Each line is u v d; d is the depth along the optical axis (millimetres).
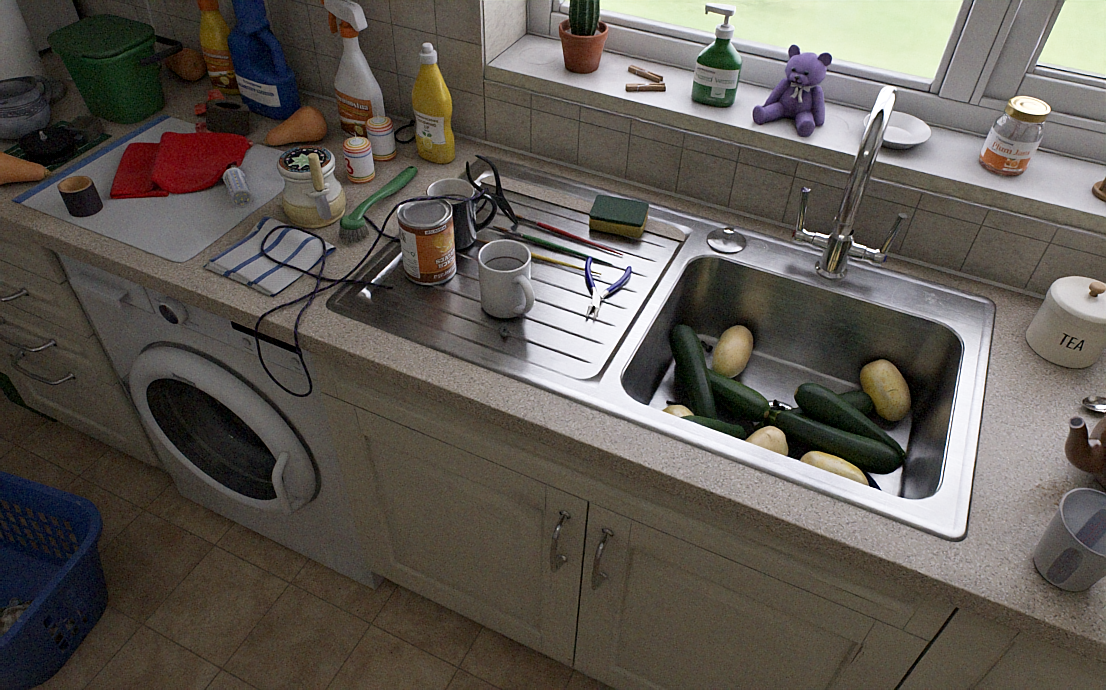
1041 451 1084
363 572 1842
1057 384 1175
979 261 1325
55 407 1997
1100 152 1308
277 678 1742
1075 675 1006
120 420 1858
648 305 1273
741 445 1073
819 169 1347
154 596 1871
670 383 1389
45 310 1660
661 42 1516
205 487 1937
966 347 1223
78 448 2173
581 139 1516
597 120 1475
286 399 1483
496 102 1548
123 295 1476
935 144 1348
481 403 1119
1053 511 1014
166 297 1423
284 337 1238
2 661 1563
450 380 1147
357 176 1490
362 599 1880
